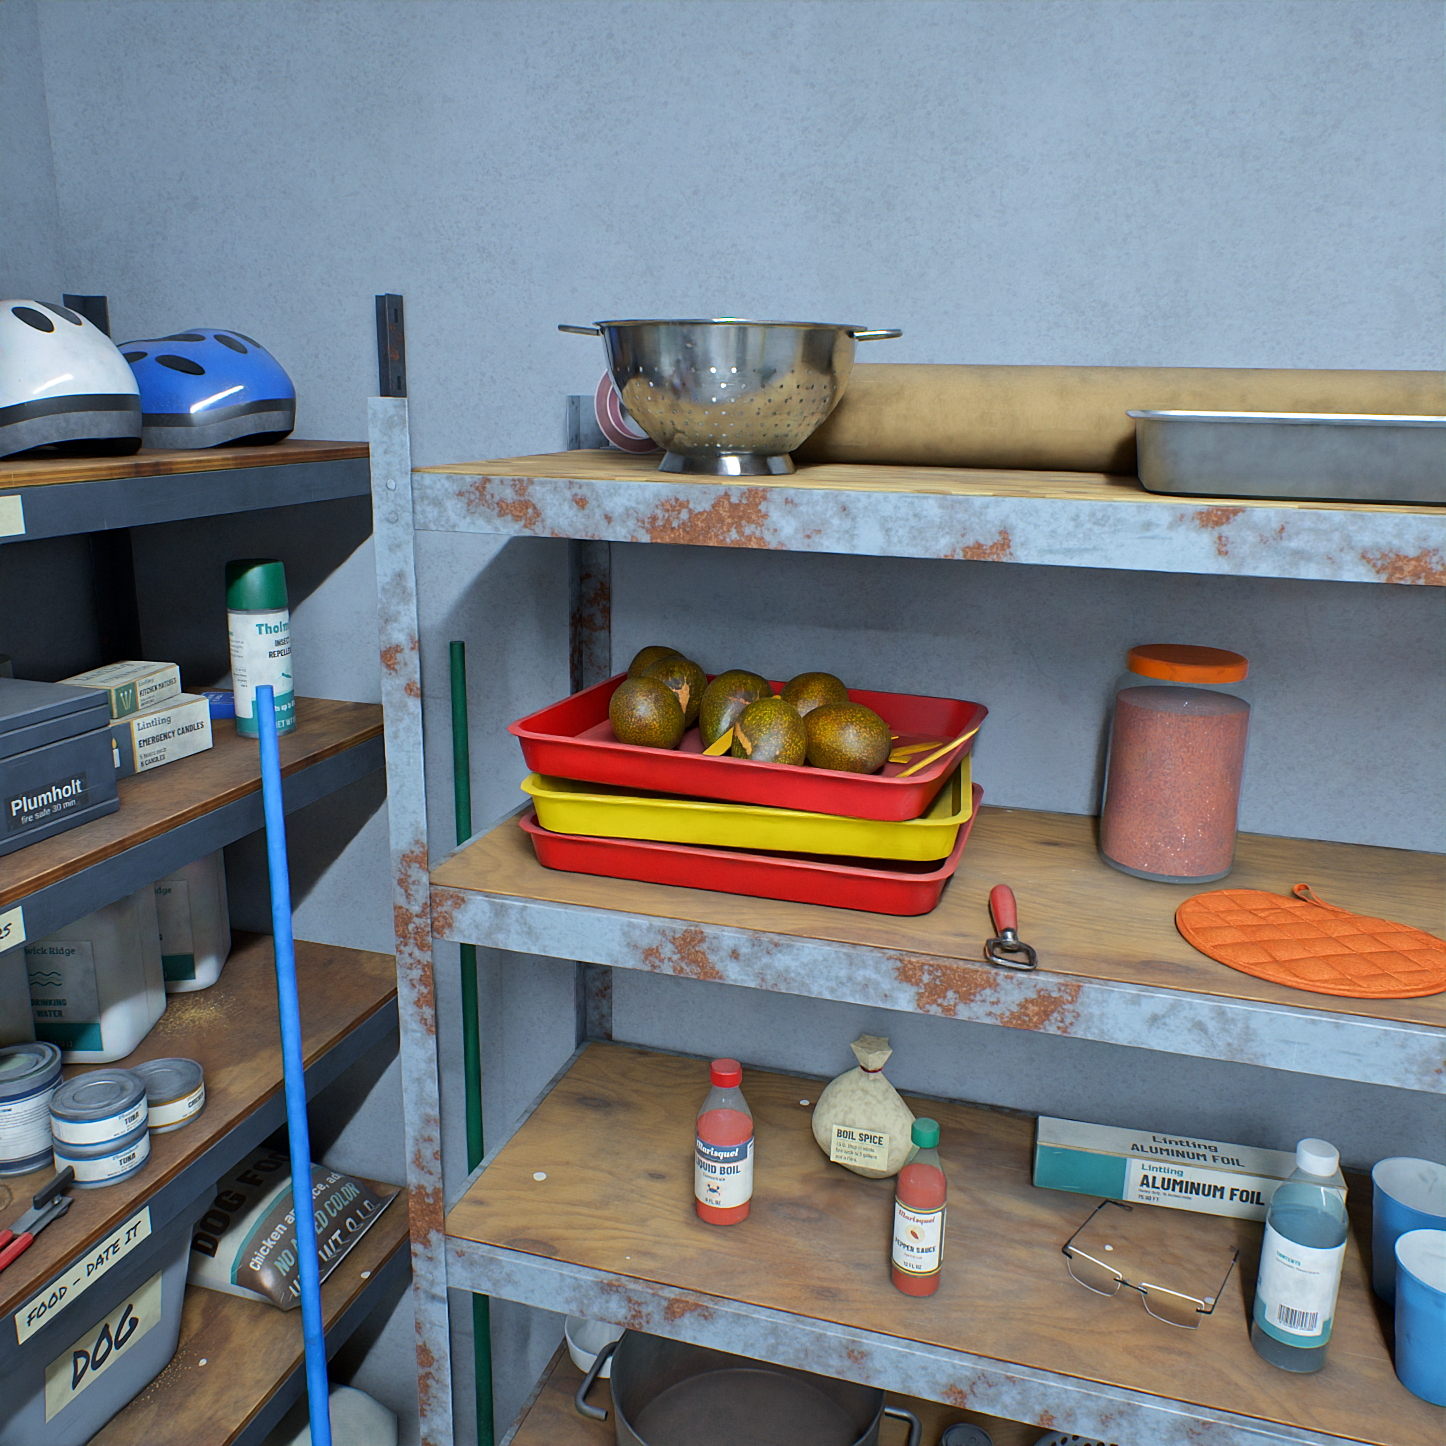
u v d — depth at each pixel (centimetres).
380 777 172.3
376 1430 182.6
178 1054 148.4
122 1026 145.9
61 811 117.0
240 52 153.3
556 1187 138.5
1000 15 128.6
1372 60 120.4
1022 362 135.9
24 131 159.9
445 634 164.1
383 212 152.9
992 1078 156.6
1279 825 139.5
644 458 133.3
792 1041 163.5
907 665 147.4
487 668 163.5
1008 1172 142.6
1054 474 120.0
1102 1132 140.6
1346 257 124.9
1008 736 145.9
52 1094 125.0
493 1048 177.5
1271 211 125.8
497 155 147.2
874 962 108.0
